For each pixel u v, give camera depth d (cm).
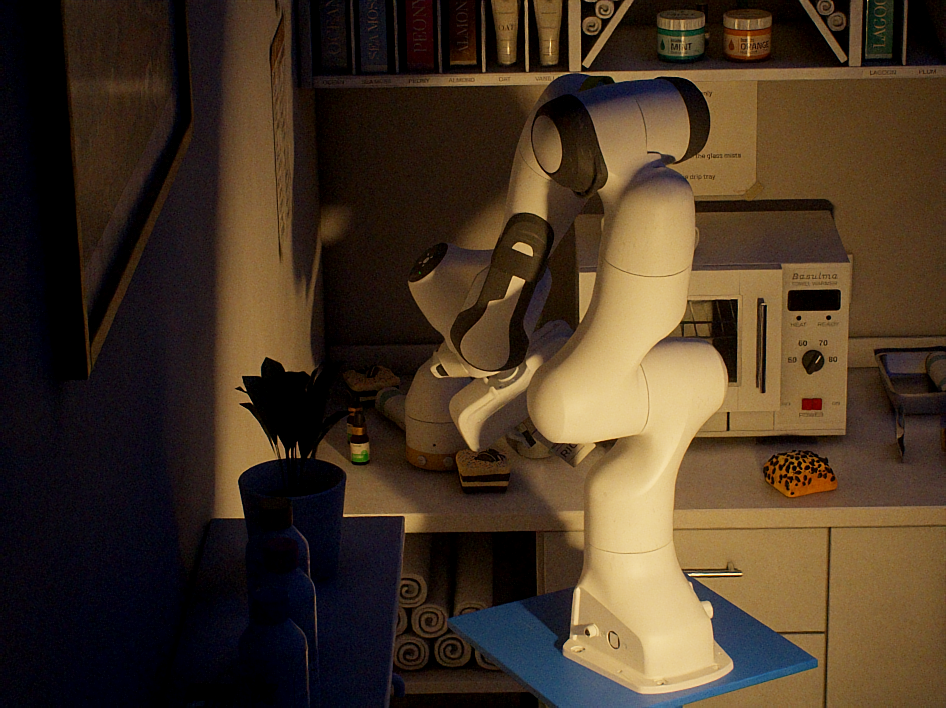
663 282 308.0
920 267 426.9
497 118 419.7
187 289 256.2
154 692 229.6
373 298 430.1
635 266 306.8
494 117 419.7
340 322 431.6
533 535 438.9
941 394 408.4
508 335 333.2
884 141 420.0
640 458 322.8
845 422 399.6
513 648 331.4
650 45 400.0
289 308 366.5
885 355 425.7
